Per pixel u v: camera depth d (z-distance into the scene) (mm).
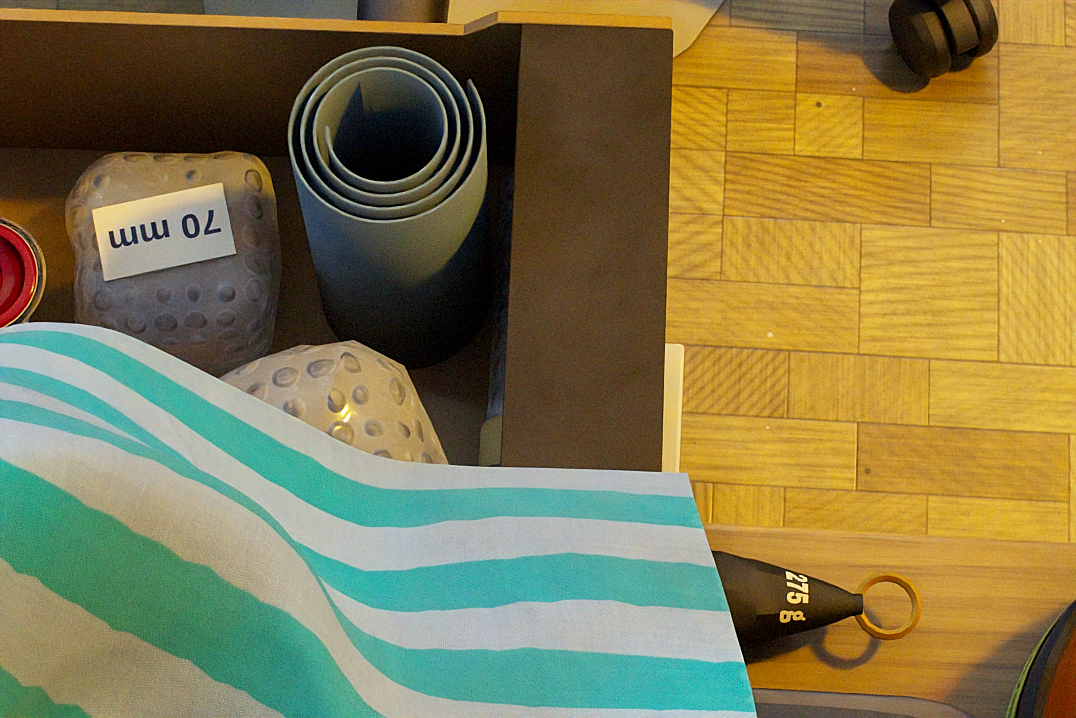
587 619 616
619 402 871
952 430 1426
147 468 547
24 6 1501
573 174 896
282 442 665
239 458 644
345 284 934
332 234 891
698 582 634
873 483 1417
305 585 568
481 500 666
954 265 1455
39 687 531
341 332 997
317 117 875
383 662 593
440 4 1378
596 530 651
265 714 556
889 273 1454
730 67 1491
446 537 649
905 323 1445
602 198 894
